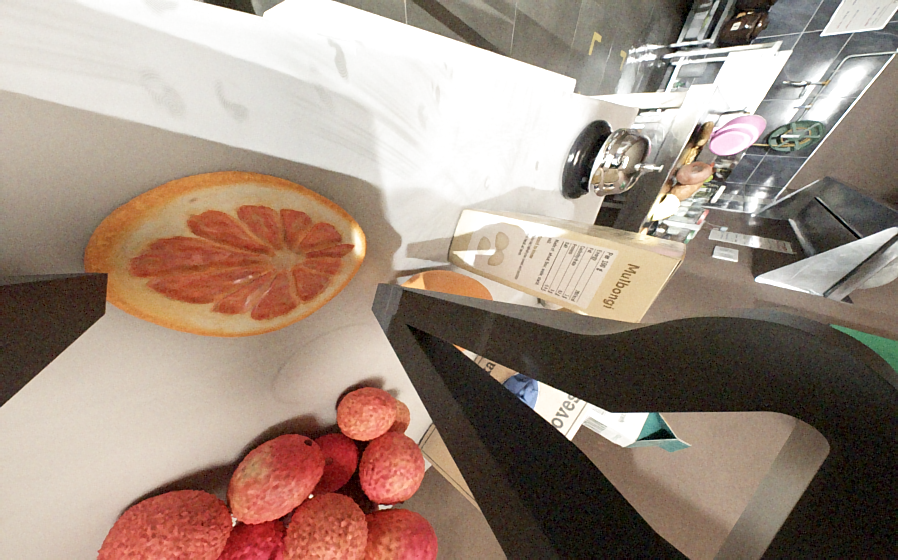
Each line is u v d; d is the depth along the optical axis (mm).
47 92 55
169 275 78
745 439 495
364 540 123
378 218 126
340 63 88
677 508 402
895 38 2136
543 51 1417
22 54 51
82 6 53
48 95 55
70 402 79
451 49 115
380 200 123
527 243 142
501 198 195
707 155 985
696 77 2881
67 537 95
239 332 99
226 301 92
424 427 301
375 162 112
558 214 291
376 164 113
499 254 154
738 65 2393
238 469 124
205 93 70
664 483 430
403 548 124
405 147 119
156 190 69
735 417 533
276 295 104
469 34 1065
